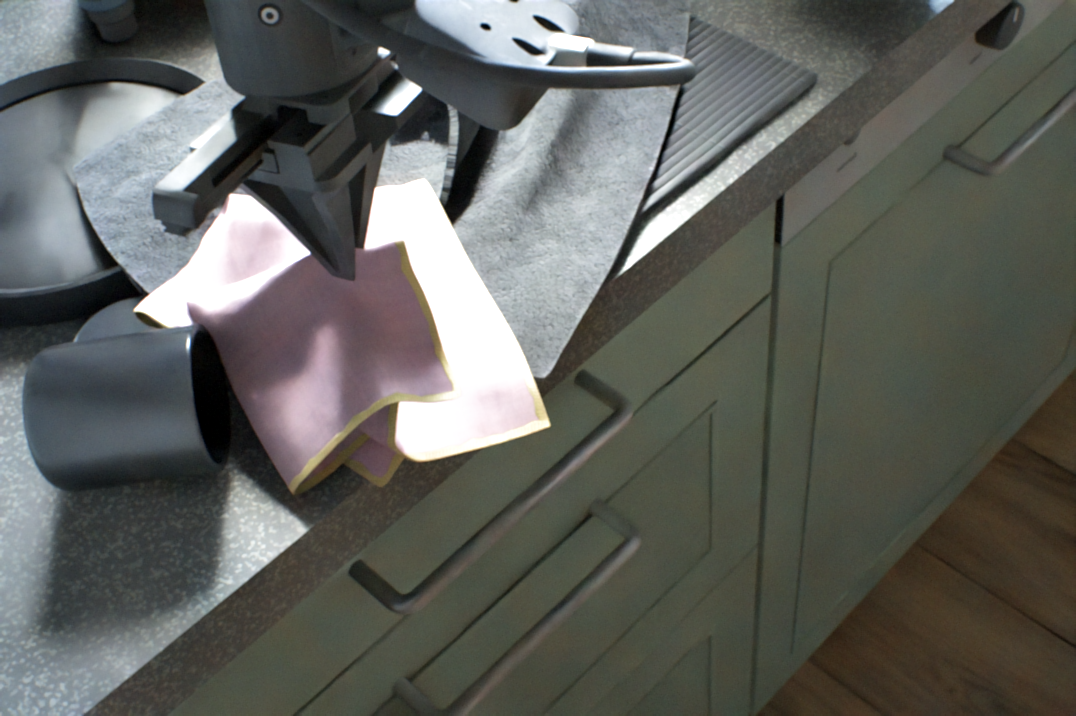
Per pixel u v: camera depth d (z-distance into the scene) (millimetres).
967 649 1467
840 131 714
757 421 940
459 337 591
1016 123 1014
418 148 678
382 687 742
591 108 680
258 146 469
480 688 742
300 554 551
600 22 705
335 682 704
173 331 544
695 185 658
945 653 1466
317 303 553
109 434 527
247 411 562
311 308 554
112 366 531
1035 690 1428
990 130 982
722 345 837
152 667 518
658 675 1054
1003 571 1525
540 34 439
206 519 555
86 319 639
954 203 1004
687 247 657
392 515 586
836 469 1115
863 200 881
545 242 629
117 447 529
